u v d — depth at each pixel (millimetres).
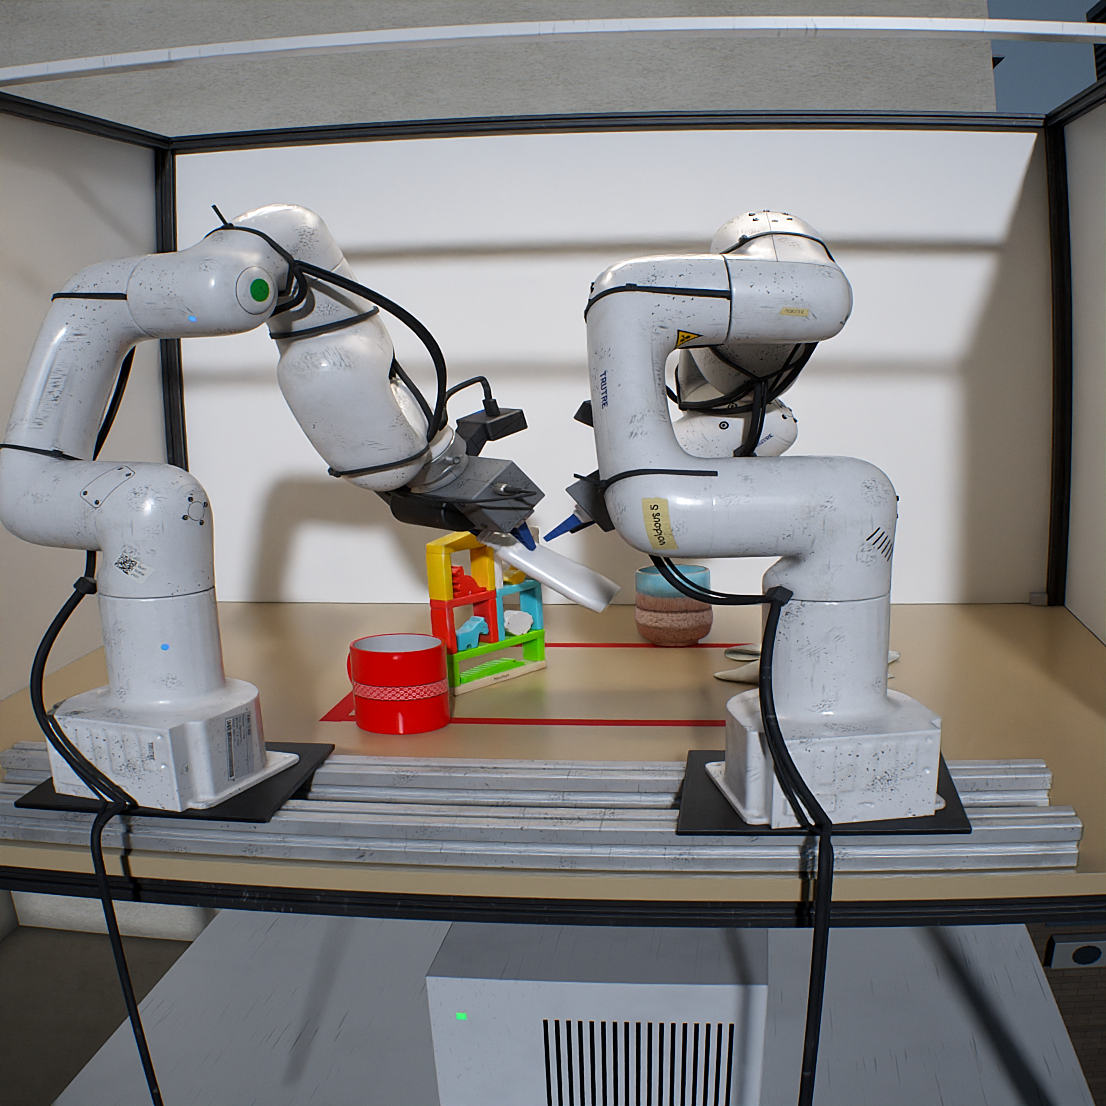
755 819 911
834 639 919
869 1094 1386
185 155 1759
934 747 903
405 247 1757
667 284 974
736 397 1163
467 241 1747
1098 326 1537
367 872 942
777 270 982
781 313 983
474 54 1882
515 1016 1256
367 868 946
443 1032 1269
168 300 996
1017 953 1724
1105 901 909
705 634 1591
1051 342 1696
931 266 1692
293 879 950
